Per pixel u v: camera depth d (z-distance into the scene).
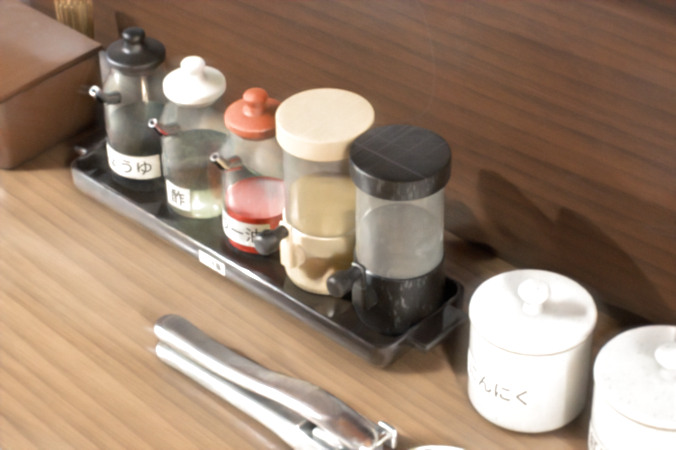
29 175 1.235
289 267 1.093
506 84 1.069
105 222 1.188
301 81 1.211
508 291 1.013
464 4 1.064
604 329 1.089
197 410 1.035
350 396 1.043
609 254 1.073
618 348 0.959
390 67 1.138
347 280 1.031
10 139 1.225
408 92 1.137
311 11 1.169
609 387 0.933
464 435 1.014
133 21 1.324
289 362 1.069
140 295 1.124
